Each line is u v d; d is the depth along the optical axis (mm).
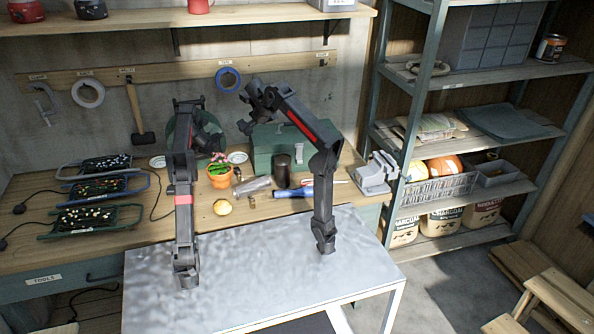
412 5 1516
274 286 1176
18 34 1170
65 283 1350
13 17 1204
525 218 2383
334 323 1790
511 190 2211
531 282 1697
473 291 2218
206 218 1442
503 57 1752
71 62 1474
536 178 2241
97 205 1411
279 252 1295
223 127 1836
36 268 1266
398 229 2226
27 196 1529
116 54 1506
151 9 1424
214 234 1361
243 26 1592
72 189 1500
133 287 1162
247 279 1197
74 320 1731
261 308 1110
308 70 1799
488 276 2313
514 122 2089
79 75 1490
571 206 2165
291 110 1077
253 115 1222
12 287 1290
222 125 1828
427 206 2076
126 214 1452
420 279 2284
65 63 1470
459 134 1918
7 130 1547
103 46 1476
